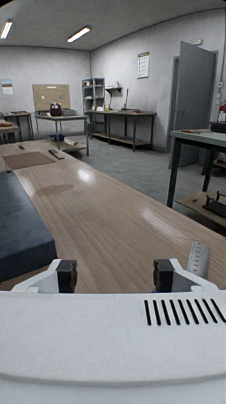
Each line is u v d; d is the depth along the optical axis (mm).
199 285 98
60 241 310
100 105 6793
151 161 4139
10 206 328
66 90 6541
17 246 236
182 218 375
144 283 238
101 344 57
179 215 385
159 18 3664
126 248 296
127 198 452
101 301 76
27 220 289
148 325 64
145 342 58
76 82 6626
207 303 73
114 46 5342
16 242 242
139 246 301
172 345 56
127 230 338
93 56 6346
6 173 486
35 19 3516
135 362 51
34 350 54
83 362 51
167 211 399
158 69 4345
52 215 382
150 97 4803
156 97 4645
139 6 3143
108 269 259
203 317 66
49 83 6173
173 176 1763
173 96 4284
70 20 3771
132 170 3576
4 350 53
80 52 6262
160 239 316
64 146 4516
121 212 394
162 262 124
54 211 396
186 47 2776
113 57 5520
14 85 5643
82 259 275
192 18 3263
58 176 585
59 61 6043
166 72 4191
